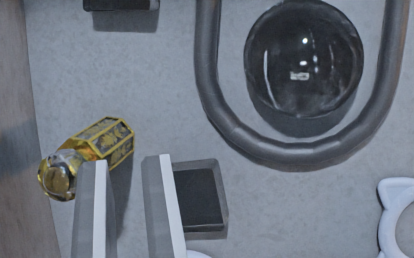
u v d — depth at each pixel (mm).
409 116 267
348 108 276
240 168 306
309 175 295
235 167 307
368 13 256
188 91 299
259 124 294
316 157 275
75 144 268
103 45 304
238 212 317
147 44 296
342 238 303
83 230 103
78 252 97
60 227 363
